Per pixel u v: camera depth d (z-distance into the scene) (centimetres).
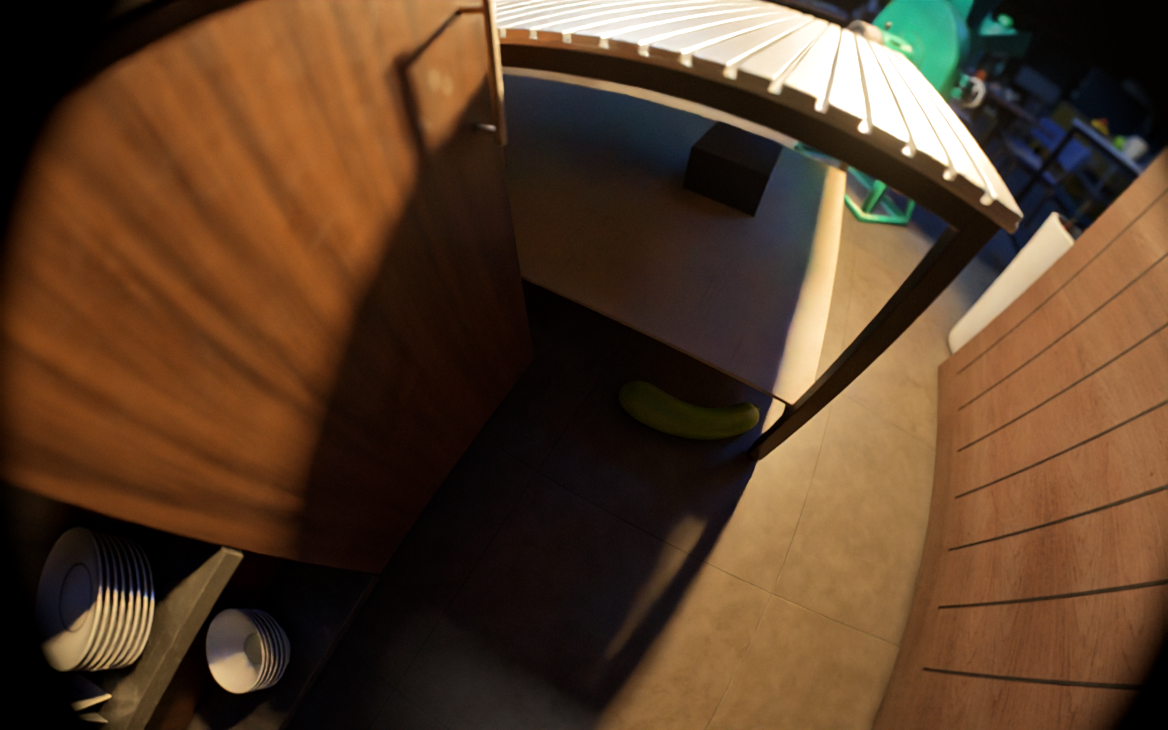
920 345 112.1
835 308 116.3
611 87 202.4
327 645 51.8
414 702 58.1
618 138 118.9
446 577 72.5
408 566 72.7
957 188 24.9
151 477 18.7
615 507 82.6
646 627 70.1
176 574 25.0
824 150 31.4
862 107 27.8
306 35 16.2
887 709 55.9
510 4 46.5
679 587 74.5
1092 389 41.6
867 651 65.6
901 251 139.3
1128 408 32.4
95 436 13.6
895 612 69.8
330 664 59.1
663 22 39.7
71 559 16.9
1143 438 28.1
